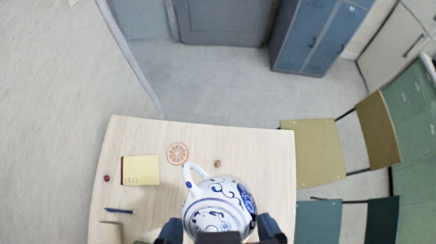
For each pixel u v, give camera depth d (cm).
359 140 131.2
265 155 56.1
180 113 144.2
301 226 65.7
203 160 55.4
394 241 28.0
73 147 45.0
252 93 154.0
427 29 58.7
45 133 32.8
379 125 58.8
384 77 126.0
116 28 62.2
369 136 64.3
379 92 59.7
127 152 55.8
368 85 153.1
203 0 133.3
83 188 47.7
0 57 15.5
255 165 54.6
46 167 31.8
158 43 185.0
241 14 144.3
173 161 54.3
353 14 89.4
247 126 139.3
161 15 160.1
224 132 60.0
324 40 118.4
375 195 104.3
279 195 49.7
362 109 70.4
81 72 47.6
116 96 72.1
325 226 64.2
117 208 46.1
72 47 41.1
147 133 59.4
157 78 161.3
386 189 104.9
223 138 59.0
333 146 84.7
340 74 168.2
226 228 15.0
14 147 21.1
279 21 138.5
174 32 172.1
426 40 63.2
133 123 61.0
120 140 57.7
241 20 150.5
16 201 17.6
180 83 158.5
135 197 48.6
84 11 42.2
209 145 57.8
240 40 172.2
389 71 117.9
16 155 21.4
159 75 163.0
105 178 48.6
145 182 50.6
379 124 58.8
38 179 27.8
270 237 11.7
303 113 144.9
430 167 57.4
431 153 59.7
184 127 60.7
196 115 143.5
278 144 57.9
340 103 150.2
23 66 23.5
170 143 57.9
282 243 10.7
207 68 166.9
